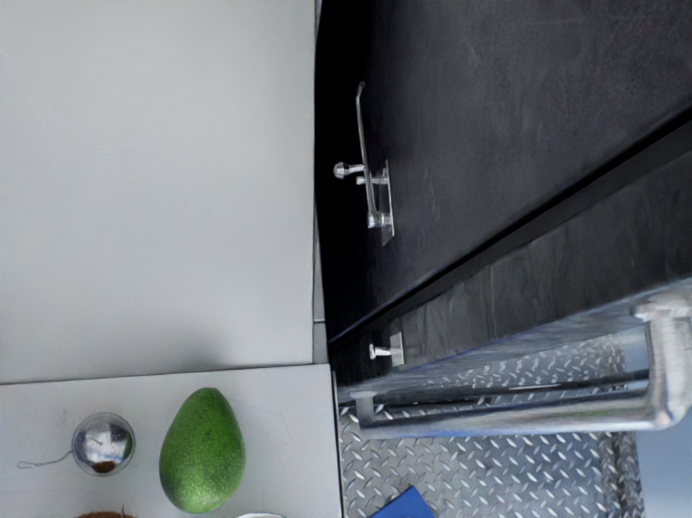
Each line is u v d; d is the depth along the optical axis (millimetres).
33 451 741
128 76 698
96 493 744
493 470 1828
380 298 736
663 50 309
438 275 596
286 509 768
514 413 505
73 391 756
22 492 734
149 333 763
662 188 313
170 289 756
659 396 355
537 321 425
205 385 777
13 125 693
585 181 384
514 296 451
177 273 753
